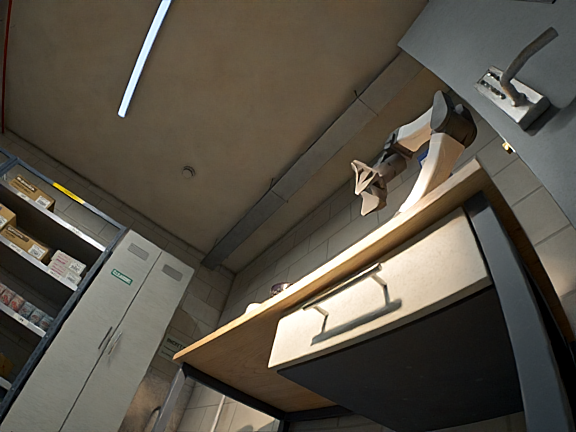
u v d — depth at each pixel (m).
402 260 0.415
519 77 0.335
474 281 0.278
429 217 0.390
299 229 2.394
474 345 0.340
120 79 2.054
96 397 1.631
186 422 2.130
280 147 2.066
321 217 2.140
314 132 1.894
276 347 0.610
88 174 2.908
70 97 2.296
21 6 1.745
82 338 1.767
